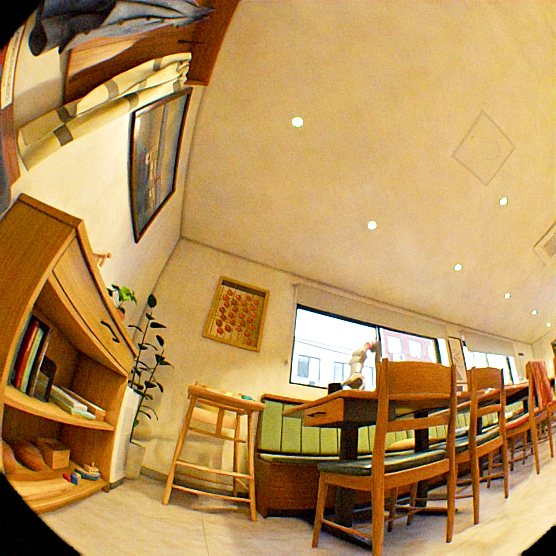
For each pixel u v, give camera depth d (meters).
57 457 0.270
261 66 1.203
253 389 1.727
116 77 0.399
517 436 1.625
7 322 0.163
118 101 0.507
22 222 0.266
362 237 2.186
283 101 1.387
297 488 0.974
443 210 1.873
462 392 0.916
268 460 1.112
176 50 0.698
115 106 0.495
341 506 0.669
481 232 1.973
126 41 0.381
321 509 0.582
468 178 1.609
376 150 1.588
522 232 1.872
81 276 0.408
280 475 1.009
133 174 0.935
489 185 1.605
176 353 1.655
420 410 1.050
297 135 1.566
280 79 1.271
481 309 2.926
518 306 2.861
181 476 1.053
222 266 2.335
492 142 1.325
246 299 2.209
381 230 2.108
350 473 0.561
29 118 0.206
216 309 2.028
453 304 2.851
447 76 1.073
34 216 0.294
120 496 0.436
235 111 1.443
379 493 0.431
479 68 0.940
